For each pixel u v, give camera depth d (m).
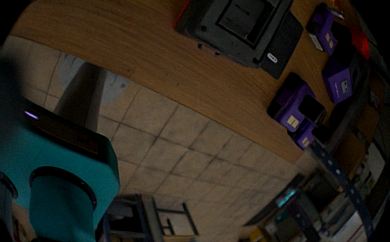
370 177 1.312
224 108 0.321
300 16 0.249
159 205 1.931
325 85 0.375
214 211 2.425
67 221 0.197
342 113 0.893
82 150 0.260
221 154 1.767
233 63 0.276
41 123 0.220
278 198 2.986
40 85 0.843
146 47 0.221
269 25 0.181
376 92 0.343
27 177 0.223
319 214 2.603
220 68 0.274
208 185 1.992
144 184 1.664
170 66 0.248
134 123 1.283
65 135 0.250
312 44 0.297
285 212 3.330
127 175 1.535
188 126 1.453
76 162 0.251
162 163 1.585
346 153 0.460
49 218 0.185
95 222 0.353
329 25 0.222
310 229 2.245
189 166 1.715
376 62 0.287
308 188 3.114
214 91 0.295
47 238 0.166
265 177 2.368
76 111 0.418
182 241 1.649
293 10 0.238
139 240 1.365
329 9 0.216
